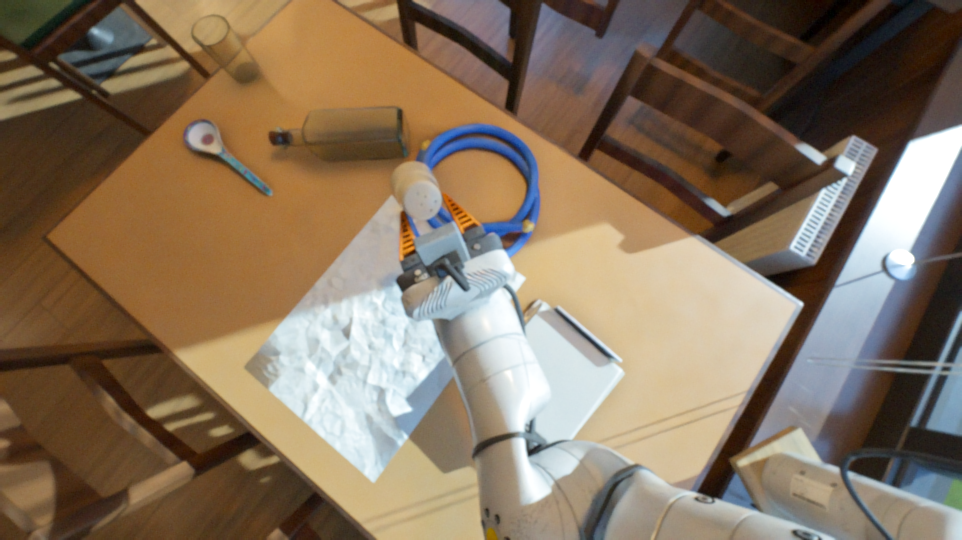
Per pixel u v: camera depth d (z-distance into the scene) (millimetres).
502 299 289
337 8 712
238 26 1602
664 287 587
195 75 1550
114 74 1556
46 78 1555
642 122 1479
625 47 1557
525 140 646
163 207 625
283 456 539
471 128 635
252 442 751
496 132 635
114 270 602
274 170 638
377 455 537
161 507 1192
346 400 554
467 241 344
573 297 585
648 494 164
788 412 675
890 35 831
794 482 459
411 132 652
